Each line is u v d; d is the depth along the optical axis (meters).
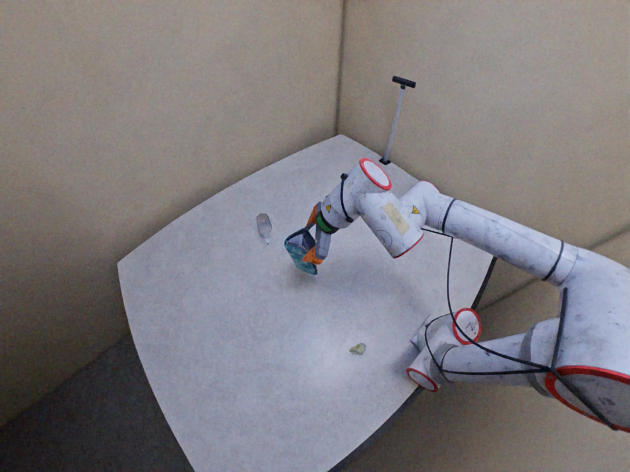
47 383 0.741
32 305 0.530
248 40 0.665
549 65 0.335
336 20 0.805
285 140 1.281
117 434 0.750
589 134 0.336
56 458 0.548
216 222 0.967
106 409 0.835
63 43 0.259
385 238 0.368
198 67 0.625
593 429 0.168
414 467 0.483
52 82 0.293
